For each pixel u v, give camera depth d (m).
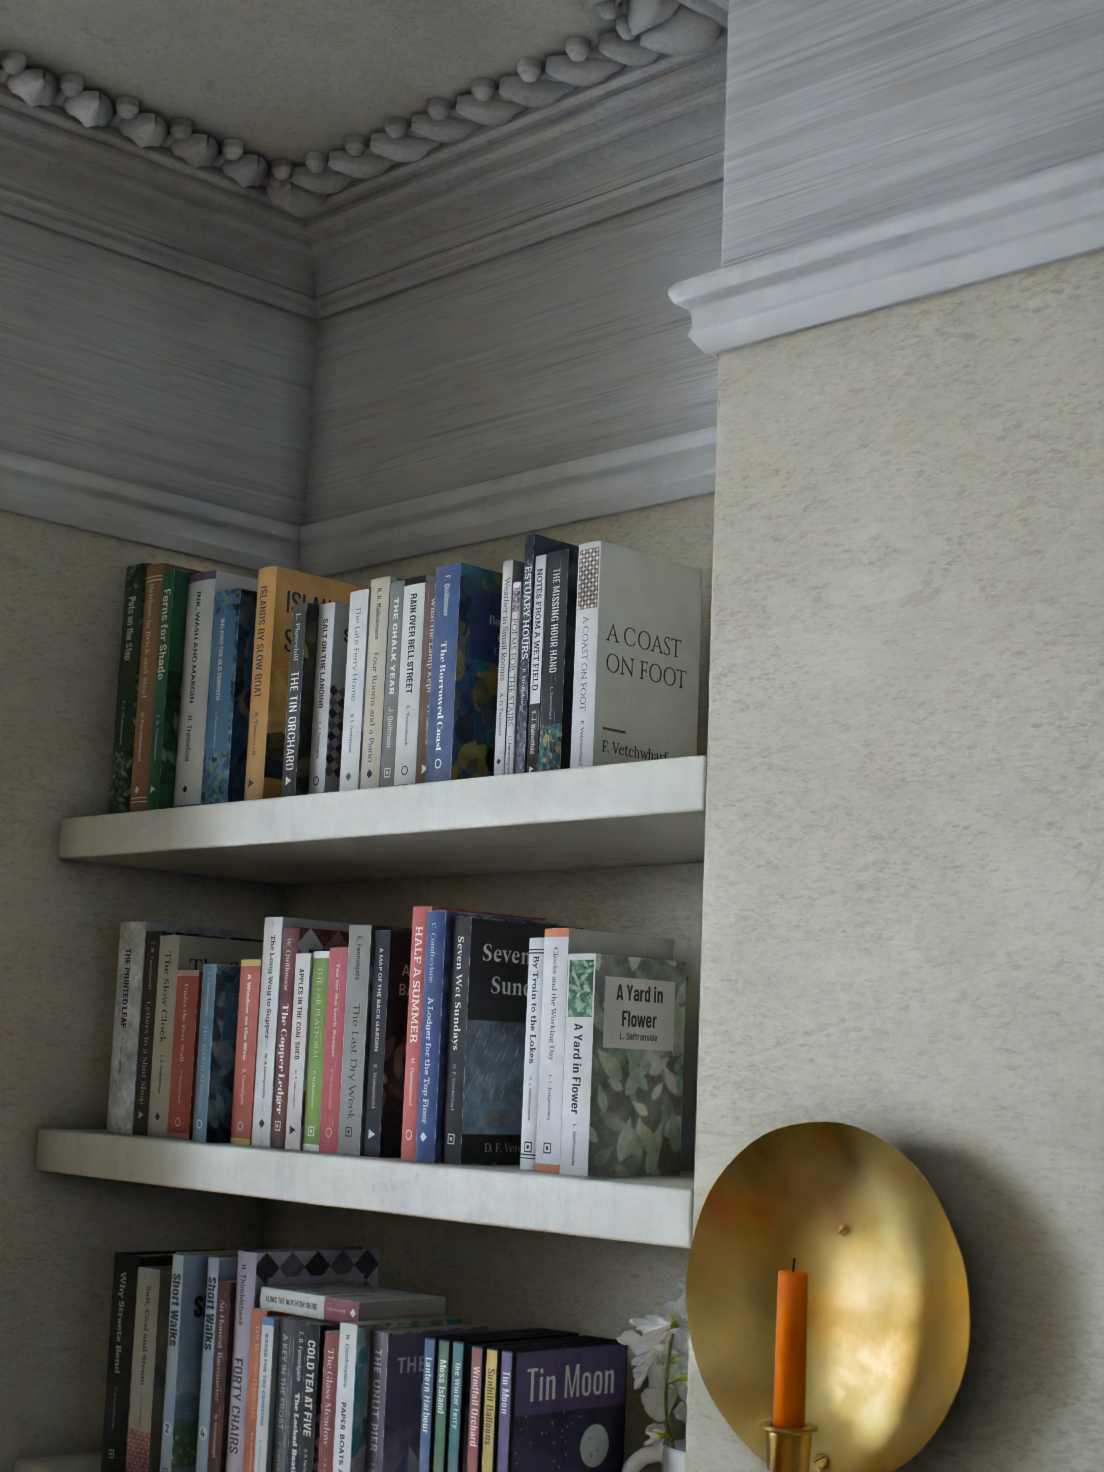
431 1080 1.816
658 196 2.147
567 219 2.232
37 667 2.239
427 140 2.188
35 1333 2.171
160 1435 2.054
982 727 1.429
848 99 1.592
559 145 2.166
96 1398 2.215
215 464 2.425
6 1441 2.138
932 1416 1.344
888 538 1.508
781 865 1.536
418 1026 1.846
